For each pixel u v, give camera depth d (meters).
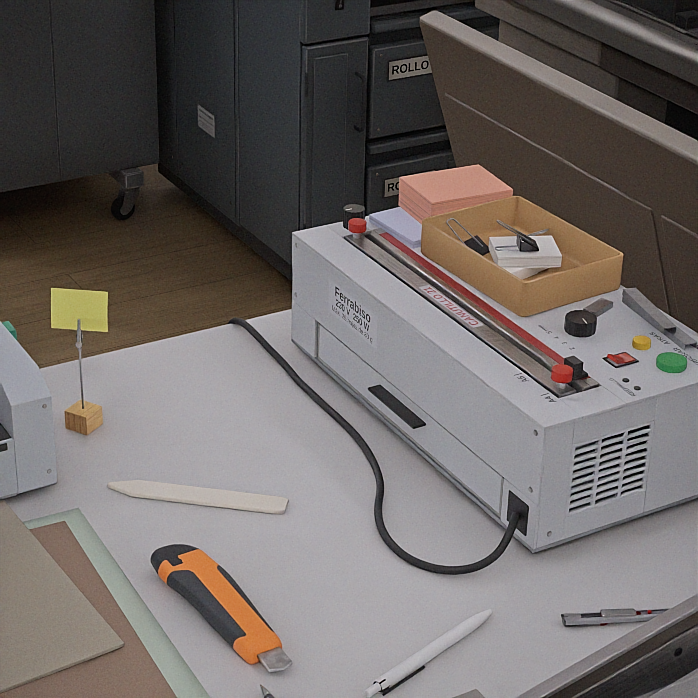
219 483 1.491
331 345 1.636
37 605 1.318
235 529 1.429
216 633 1.304
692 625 1.118
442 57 2.688
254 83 3.700
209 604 1.305
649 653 1.105
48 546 1.395
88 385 1.638
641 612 1.332
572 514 1.397
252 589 1.355
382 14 3.560
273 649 1.274
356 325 1.576
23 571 1.357
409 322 1.489
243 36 3.696
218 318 3.729
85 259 3.978
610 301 1.522
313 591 1.354
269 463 1.522
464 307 1.523
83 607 1.316
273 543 1.412
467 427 1.440
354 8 3.483
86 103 3.998
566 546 1.419
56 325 1.521
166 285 3.867
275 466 1.518
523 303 1.494
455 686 1.255
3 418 1.436
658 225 2.356
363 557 1.397
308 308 1.658
